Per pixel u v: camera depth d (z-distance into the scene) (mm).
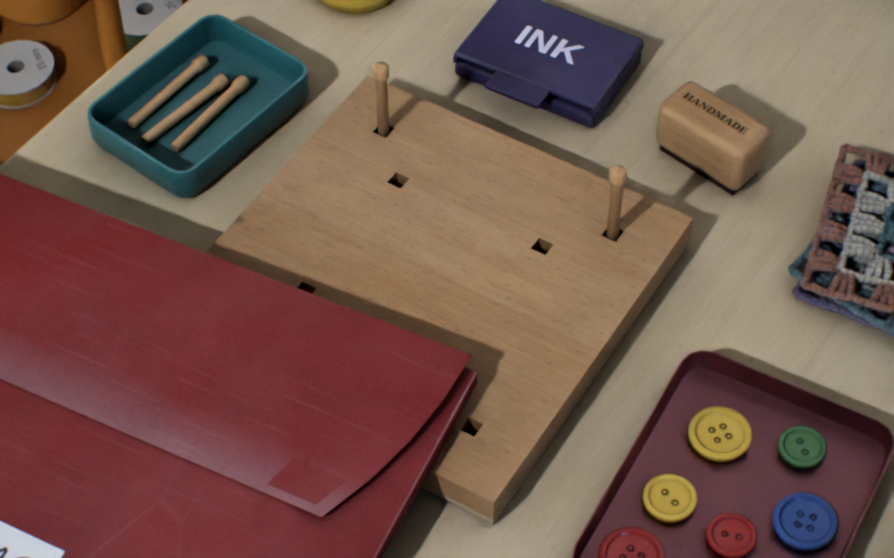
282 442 784
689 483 804
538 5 989
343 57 989
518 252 874
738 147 899
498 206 893
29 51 1587
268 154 943
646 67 983
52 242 853
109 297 833
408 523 802
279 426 789
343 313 825
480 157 914
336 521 768
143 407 798
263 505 768
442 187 901
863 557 789
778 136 951
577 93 946
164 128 944
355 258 872
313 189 901
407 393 798
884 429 815
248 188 928
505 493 795
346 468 777
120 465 782
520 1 992
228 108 959
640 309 870
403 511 778
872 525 799
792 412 834
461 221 887
